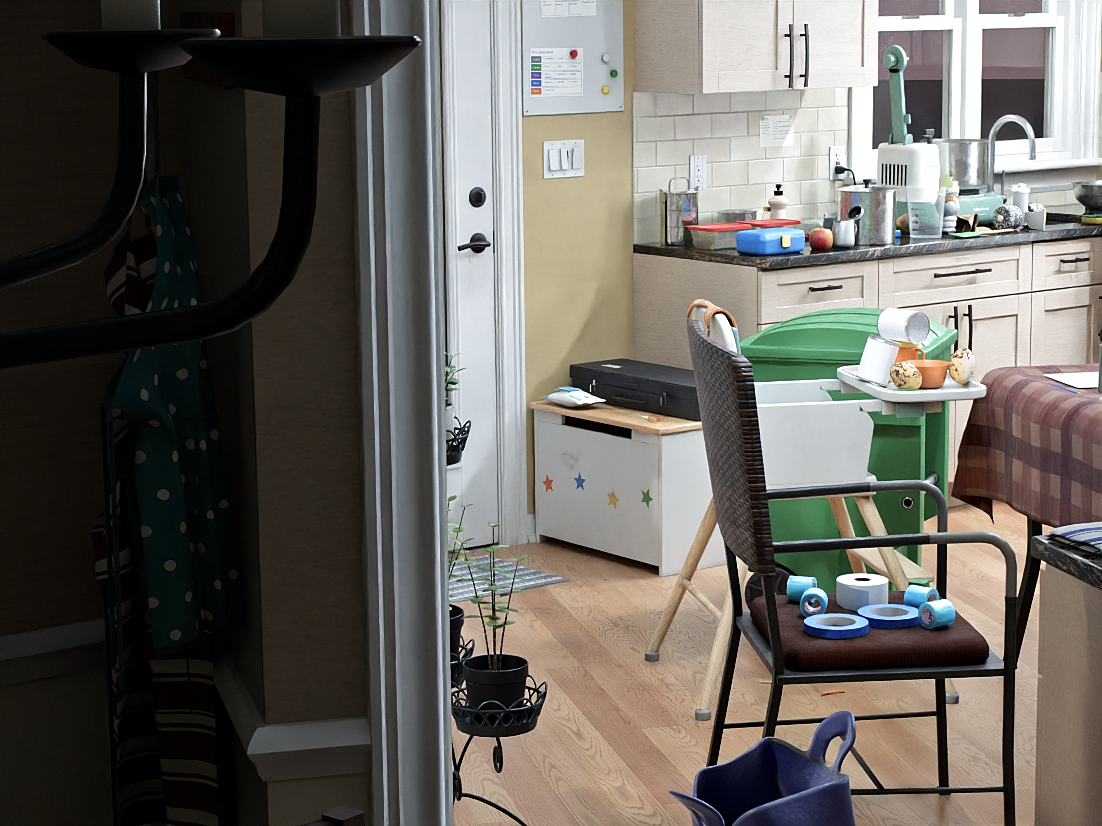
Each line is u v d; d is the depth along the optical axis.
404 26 2.557
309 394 2.607
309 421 2.612
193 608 2.698
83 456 3.079
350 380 2.616
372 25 2.545
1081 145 9.120
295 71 0.690
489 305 7.549
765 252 7.441
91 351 0.747
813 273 7.532
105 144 3.043
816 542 4.610
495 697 4.206
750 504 4.578
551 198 7.642
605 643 6.514
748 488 4.569
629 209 7.840
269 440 2.604
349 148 2.576
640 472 7.275
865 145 8.428
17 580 3.045
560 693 6.051
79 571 3.096
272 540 2.623
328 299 2.596
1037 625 6.646
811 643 4.702
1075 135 9.122
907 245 7.734
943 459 6.839
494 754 4.291
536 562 7.460
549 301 7.689
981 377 8.071
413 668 2.672
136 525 2.771
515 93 7.485
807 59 7.738
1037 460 5.770
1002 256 8.048
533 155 7.577
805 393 6.183
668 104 7.877
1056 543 3.517
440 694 2.685
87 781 3.141
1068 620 3.470
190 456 2.692
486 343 7.560
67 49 0.959
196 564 2.730
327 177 2.575
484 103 7.440
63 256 0.949
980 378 8.069
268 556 2.624
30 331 0.754
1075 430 5.569
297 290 2.586
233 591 2.750
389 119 2.567
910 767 5.439
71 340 0.746
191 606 2.695
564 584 7.176
